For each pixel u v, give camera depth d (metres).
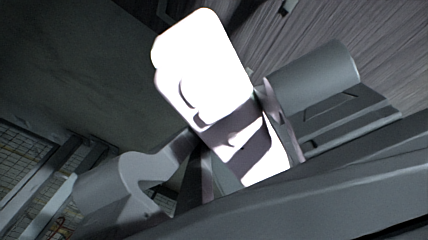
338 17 0.208
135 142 1.470
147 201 0.071
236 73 0.092
